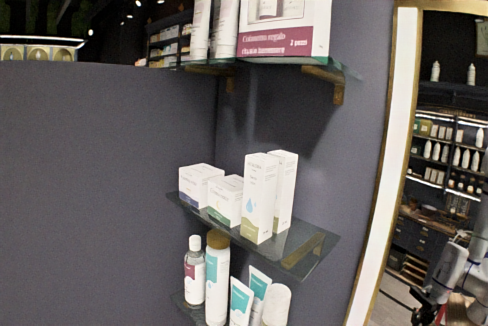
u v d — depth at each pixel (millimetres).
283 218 423
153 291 576
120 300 505
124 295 512
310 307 481
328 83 418
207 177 482
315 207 458
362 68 375
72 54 9080
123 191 481
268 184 374
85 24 7876
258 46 345
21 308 327
